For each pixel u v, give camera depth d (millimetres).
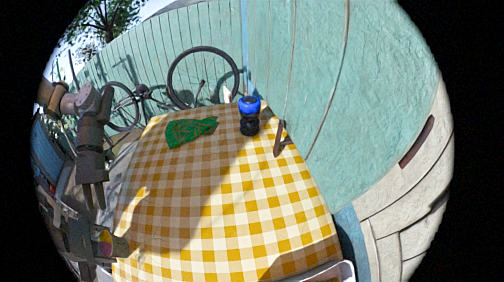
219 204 272
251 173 323
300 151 239
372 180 87
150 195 280
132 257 158
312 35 119
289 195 278
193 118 493
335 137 141
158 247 193
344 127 123
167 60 1155
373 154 85
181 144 395
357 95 92
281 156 354
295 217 242
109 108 195
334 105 131
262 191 290
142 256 168
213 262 186
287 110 259
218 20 934
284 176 312
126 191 280
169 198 278
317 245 192
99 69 824
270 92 325
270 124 447
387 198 89
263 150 371
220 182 309
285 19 153
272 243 210
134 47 882
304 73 171
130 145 1496
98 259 67
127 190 282
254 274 168
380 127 73
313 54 135
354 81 90
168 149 387
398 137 54
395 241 50
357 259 128
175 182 309
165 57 1120
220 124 457
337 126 134
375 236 94
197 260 186
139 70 1123
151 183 304
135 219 229
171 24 845
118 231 194
